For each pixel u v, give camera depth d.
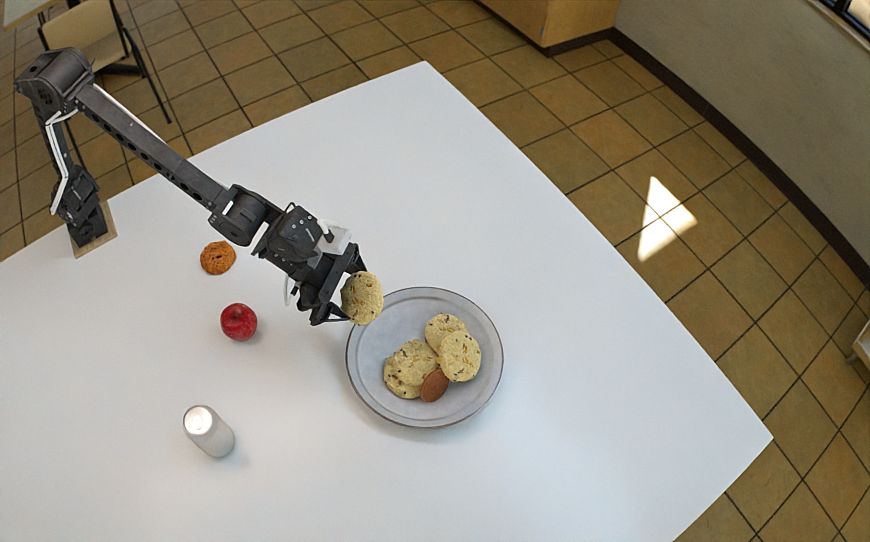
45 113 0.809
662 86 2.869
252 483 0.914
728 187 2.481
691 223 2.342
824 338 2.045
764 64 2.246
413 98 1.454
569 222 1.254
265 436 0.964
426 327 1.022
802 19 1.927
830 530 1.579
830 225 2.291
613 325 1.118
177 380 1.008
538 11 2.659
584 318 1.124
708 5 2.354
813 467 1.730
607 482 0.941
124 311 1.080
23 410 0.933
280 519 0.883
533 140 2.555
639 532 0.888
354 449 0.962
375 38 2.944
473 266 1.180
